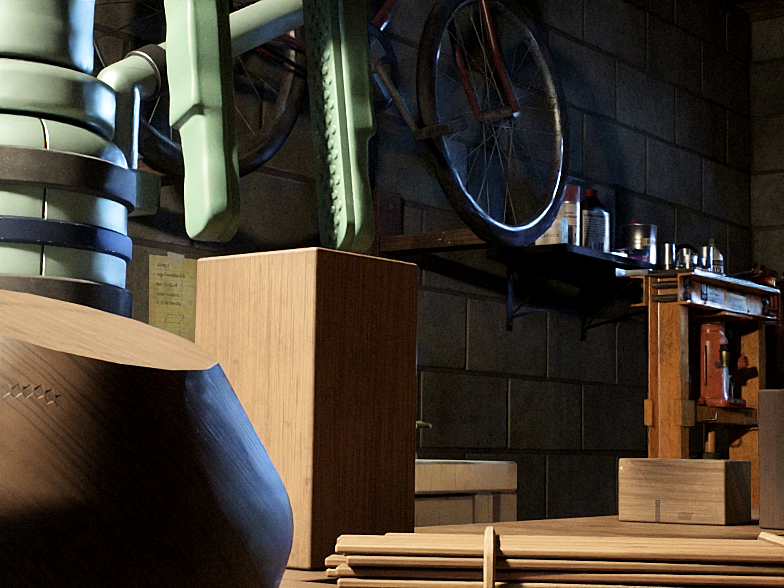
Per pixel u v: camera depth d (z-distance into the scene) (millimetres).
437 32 3203
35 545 89
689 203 4948
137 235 2938
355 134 459
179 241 3031
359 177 456
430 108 3155
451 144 3834
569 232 4059
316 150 468
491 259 3962
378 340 423
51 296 698
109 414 95
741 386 3949
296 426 404
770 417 656
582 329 4326
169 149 2503
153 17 3000
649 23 4772
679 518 686
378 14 3067
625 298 4556
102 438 94
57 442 92
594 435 4365
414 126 2960
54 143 709
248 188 3205
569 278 4289
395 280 431
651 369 3606
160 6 3017
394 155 3634
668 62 4869
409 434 432
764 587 279
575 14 4386
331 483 405
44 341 97
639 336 4619
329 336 407
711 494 680
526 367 4079
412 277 437
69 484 91
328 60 466
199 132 434
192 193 434
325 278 407
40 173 699
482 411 3895
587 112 4428
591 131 4434
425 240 3451
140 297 2935
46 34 732
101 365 96
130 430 95
